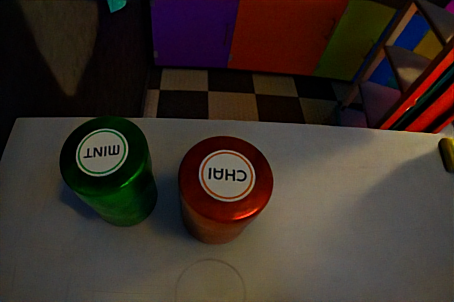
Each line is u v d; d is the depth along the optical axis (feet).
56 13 1.415
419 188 1.239
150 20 4.247
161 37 4.588
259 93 5.520
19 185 0.972
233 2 4.052
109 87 2.752
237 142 0.798
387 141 1.365
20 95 1.157
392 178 1.245
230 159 0.764
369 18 4.270
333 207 1.123
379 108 4.002
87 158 0.704
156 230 0.979
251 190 0.727
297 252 1.006
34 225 0.906
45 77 1.397
